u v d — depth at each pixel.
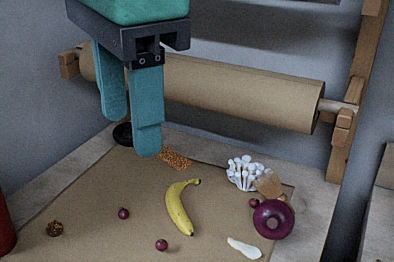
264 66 0.957
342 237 1.081
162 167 0.992
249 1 0.900
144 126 0.266
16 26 0.856
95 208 0.857
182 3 0.223
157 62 0.247
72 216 0.835
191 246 0.765
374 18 0.737
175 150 1.061
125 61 0.221
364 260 0.740
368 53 0.770
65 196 0.892
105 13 0.221
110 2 0.210
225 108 0.762
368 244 0.775
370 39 0.757
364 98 0.878
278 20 0.889
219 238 0.784
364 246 0.770
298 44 0.892
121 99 0.328
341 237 1.083
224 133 1.108
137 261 0.733
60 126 1.060
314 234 0.796
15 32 0.858
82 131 1.150
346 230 1.064
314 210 0.859
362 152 0.940
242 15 0.923
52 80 0.992
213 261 0.734
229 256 0.745
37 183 0.933
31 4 0.878
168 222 0.822
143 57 0.240
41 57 0.941
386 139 0.898
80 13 0.267
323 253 1.139
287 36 0.896
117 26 0.215
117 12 0.208
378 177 0.922
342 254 1.108
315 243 0.775
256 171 0.867
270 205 0.756
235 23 0.941
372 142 0.916
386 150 0.883
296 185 0.934
